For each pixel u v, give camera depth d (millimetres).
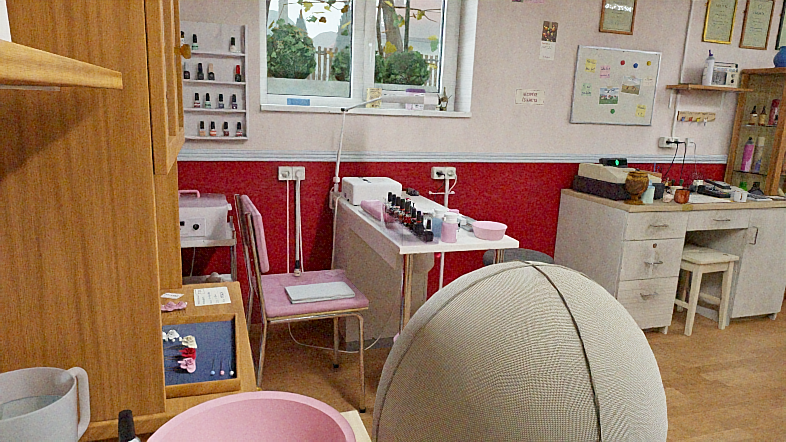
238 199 2156
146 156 673
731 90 3351
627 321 307
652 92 3338
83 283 681
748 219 3035
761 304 3225
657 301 2942
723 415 2232
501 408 265
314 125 2715
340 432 646
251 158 2639
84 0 617
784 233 3157
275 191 2722
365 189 2429
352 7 2873
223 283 1281
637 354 295
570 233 3189
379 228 2022
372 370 2485
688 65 3398
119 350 713
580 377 271
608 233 2883
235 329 987
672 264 2919
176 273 1227
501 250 1937
